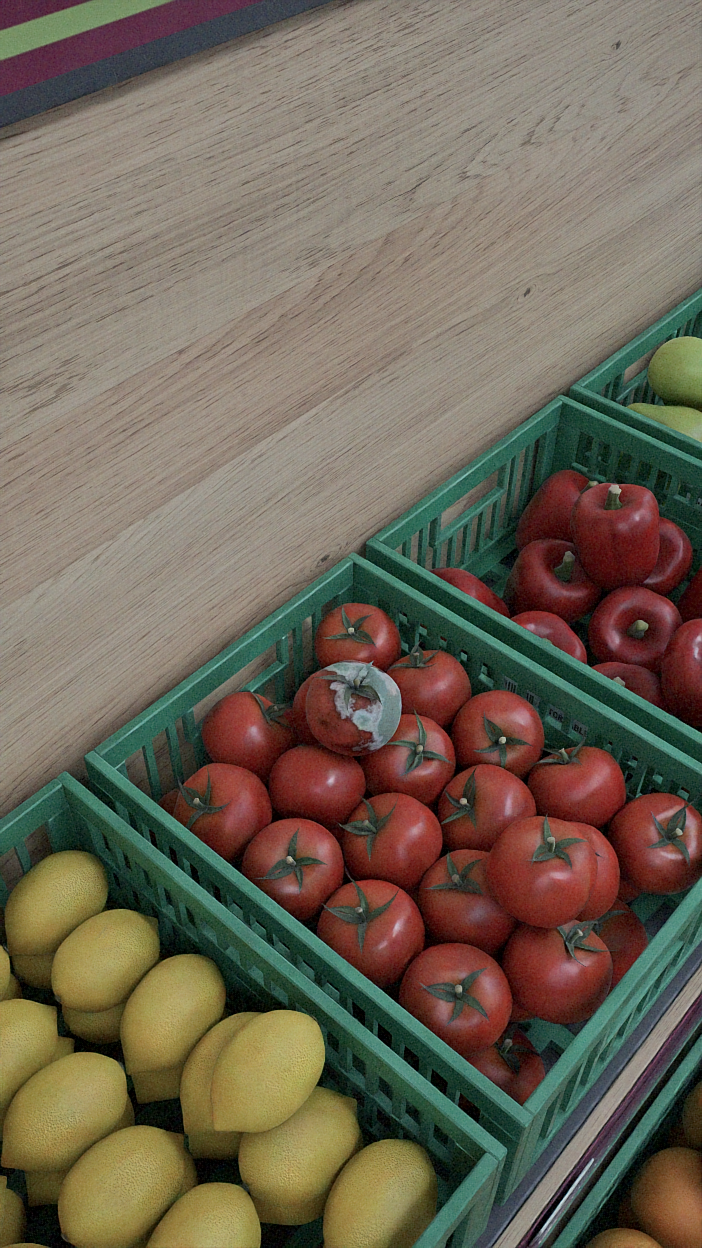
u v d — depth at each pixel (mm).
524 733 890
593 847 811
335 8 688
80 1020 806
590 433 1160
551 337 1112
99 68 569
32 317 630
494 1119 691
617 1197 1033
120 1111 727
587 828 825
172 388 743
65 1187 682
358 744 842
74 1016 807
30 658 767
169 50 595
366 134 765
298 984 727
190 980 763
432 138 820
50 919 806
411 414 985
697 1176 912
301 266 781
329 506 957
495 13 805
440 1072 709
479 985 743
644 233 1155
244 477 848
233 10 613
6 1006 758
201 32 605
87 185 615
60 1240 762
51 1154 702
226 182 690
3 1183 708
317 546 974
